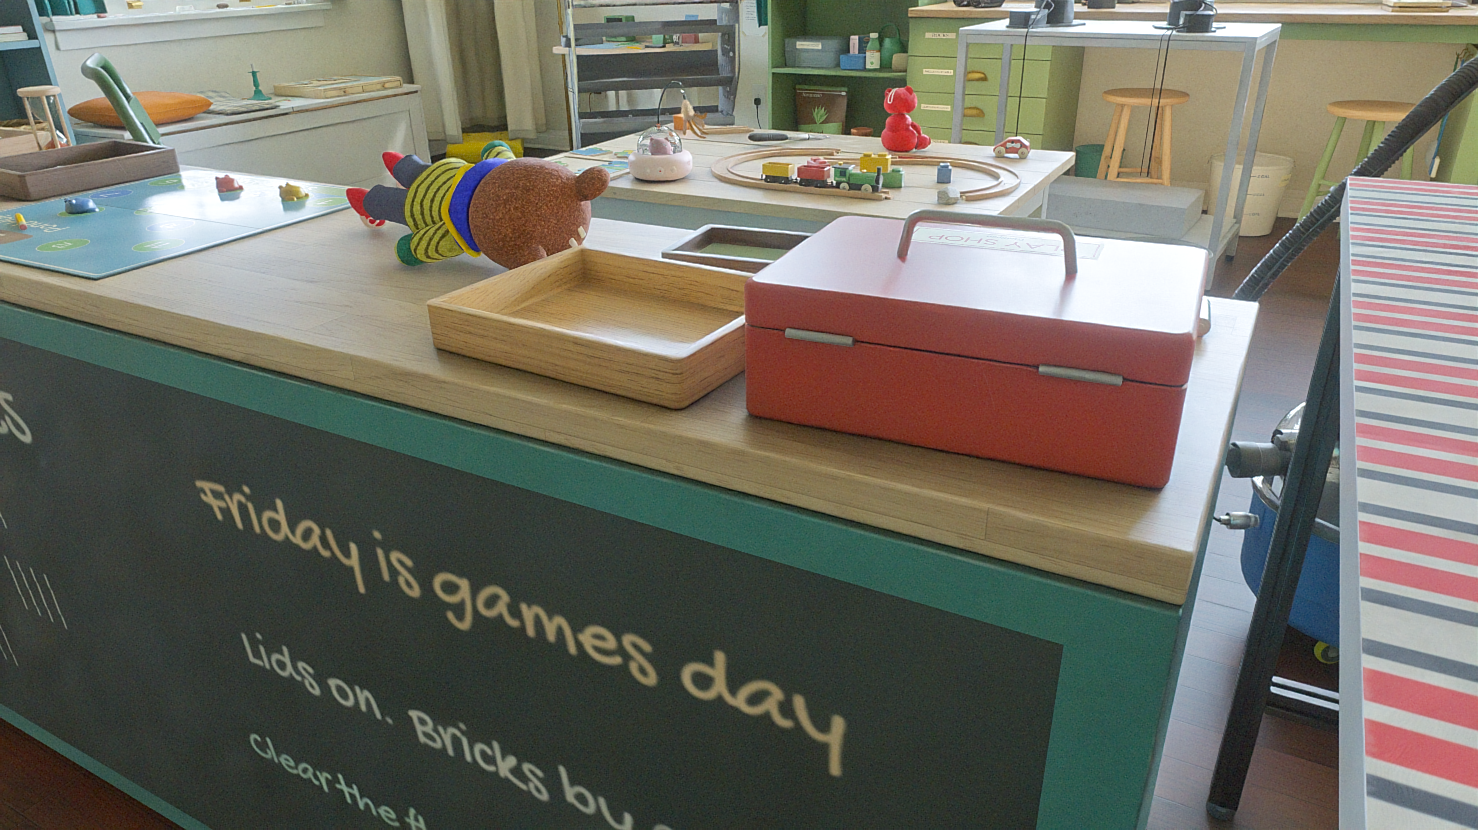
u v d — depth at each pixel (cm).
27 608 118.7
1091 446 51.8
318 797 99.7
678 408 61.4
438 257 88.4
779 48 454.7
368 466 73.9
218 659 98.8
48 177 119.1
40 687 127.0
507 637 73.7
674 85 410.9
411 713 84.6
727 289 75.9
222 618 94.9
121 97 143.3
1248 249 363.5
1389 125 377.2
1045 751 53.7
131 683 111.9
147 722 114.0
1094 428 51.3
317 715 93.1
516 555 69.4
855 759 60.9
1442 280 69.3
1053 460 53.0
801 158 250.7
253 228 103.3
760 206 209.6
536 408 63.7
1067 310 51.3
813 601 57.7
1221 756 126.1
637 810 74.0
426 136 496.8
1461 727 30.5
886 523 53.8
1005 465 54.2
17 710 135.0
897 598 54.6
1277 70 388.0
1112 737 51.3
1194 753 140.3
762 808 66.9
